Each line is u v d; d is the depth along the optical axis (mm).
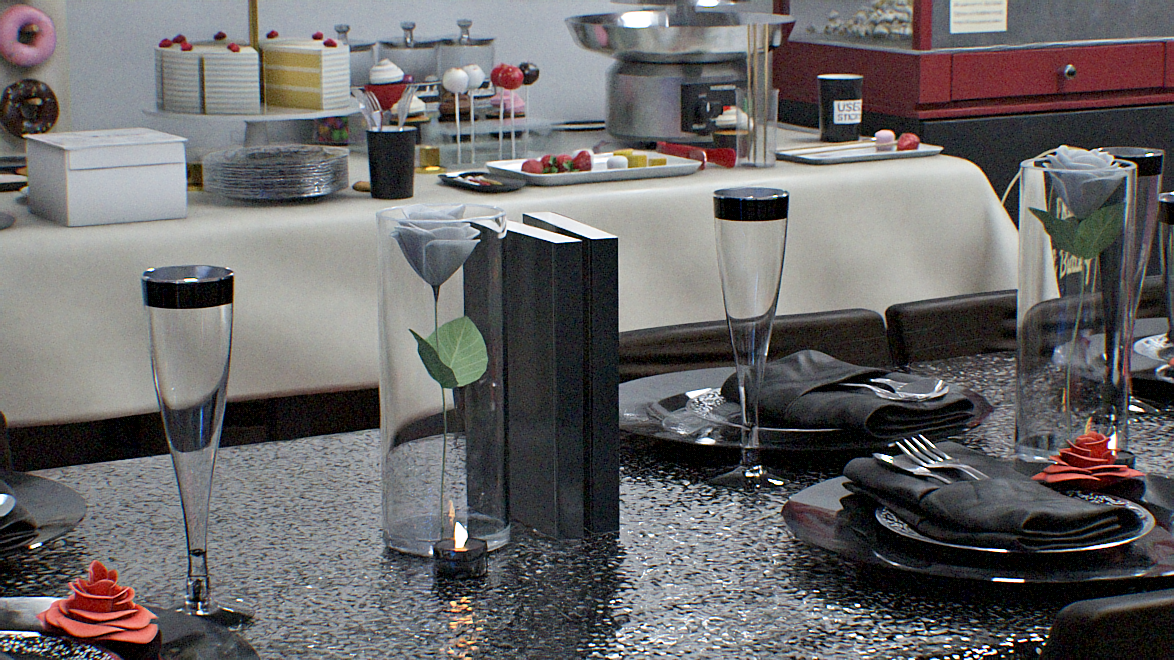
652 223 3682
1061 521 1791
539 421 1902
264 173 3457
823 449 2078
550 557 1850
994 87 4301
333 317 3460
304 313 3437
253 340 3403
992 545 1797
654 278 3698
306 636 1673
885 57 4300
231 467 2119
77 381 3297
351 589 1775
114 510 1987
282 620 1708
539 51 4431
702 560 1840
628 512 1973
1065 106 4374
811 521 1870
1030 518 1778
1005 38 4301
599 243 1874
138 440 4114
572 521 1896
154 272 1689
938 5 4226
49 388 3280
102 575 1614
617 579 1797
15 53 3867
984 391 2394
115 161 3321
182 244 3350
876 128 4340
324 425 4345
